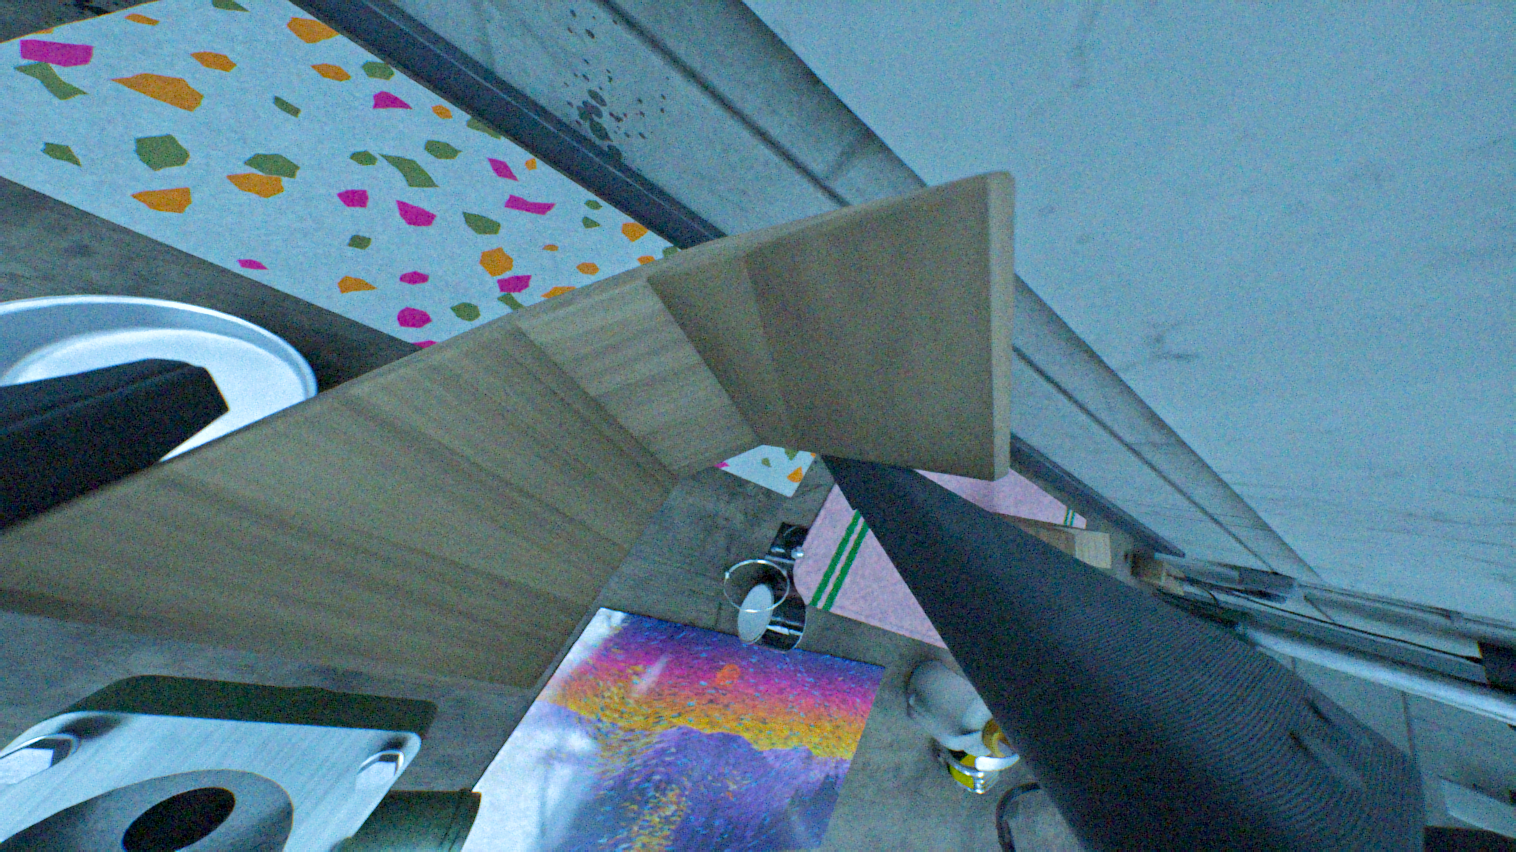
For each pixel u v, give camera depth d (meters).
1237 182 0.187
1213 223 0.208
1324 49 0.141
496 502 0.055
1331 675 1.552
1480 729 1.290
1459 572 0.473
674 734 0.342
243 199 0.257
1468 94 0.139
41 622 0.203
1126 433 0.477
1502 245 0.174
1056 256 0.261
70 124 0.227
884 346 0.051
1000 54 0.174
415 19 0.281
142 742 0.141
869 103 0.213
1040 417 0.519
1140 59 0.160
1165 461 0.509
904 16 0.174
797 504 0.442
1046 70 0.174
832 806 0.408
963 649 0.055
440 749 0.270
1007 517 0.558
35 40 0.225
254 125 0.265
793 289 0.050
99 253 0.228
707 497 0.391
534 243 0.341
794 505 0.440
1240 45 0.147
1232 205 0.197
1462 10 0.124
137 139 0.239
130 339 0.222
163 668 0.219
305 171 0.274
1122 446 0.516
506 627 0.054
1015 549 0.057
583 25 0.245
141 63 0.244
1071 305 0.296
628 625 0.336
